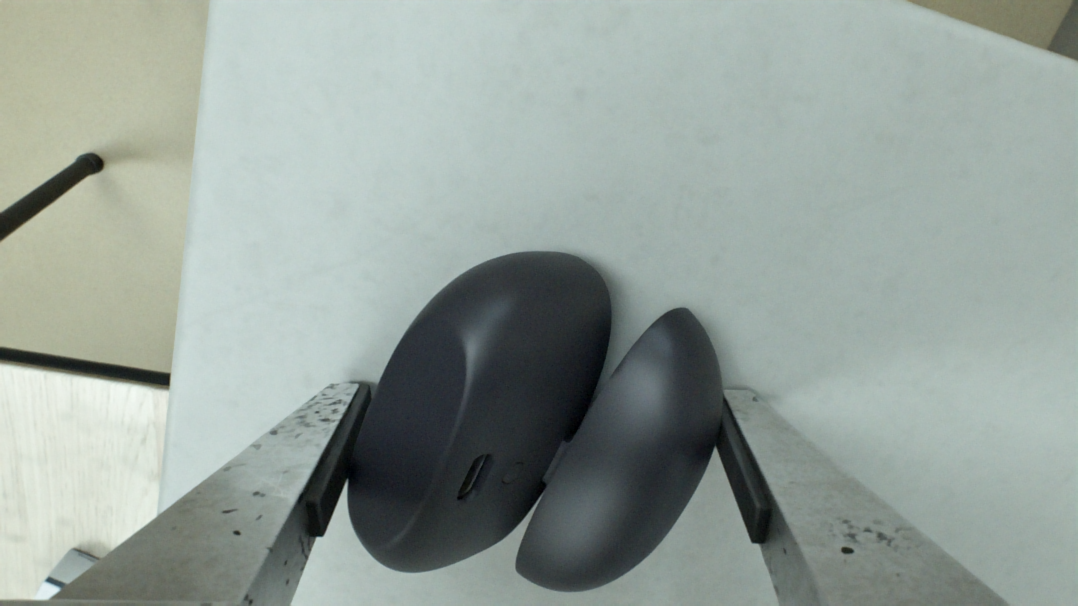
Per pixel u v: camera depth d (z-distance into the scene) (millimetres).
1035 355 130
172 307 926
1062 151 115
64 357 484
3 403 463
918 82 111
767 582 151
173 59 805
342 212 118
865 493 99
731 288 124
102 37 795
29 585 532
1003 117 113
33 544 515
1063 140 114
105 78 812
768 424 117
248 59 109
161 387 464
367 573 150
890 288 124
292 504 95
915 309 126
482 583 151
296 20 106
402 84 110
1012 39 110
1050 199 118
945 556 87
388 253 121
